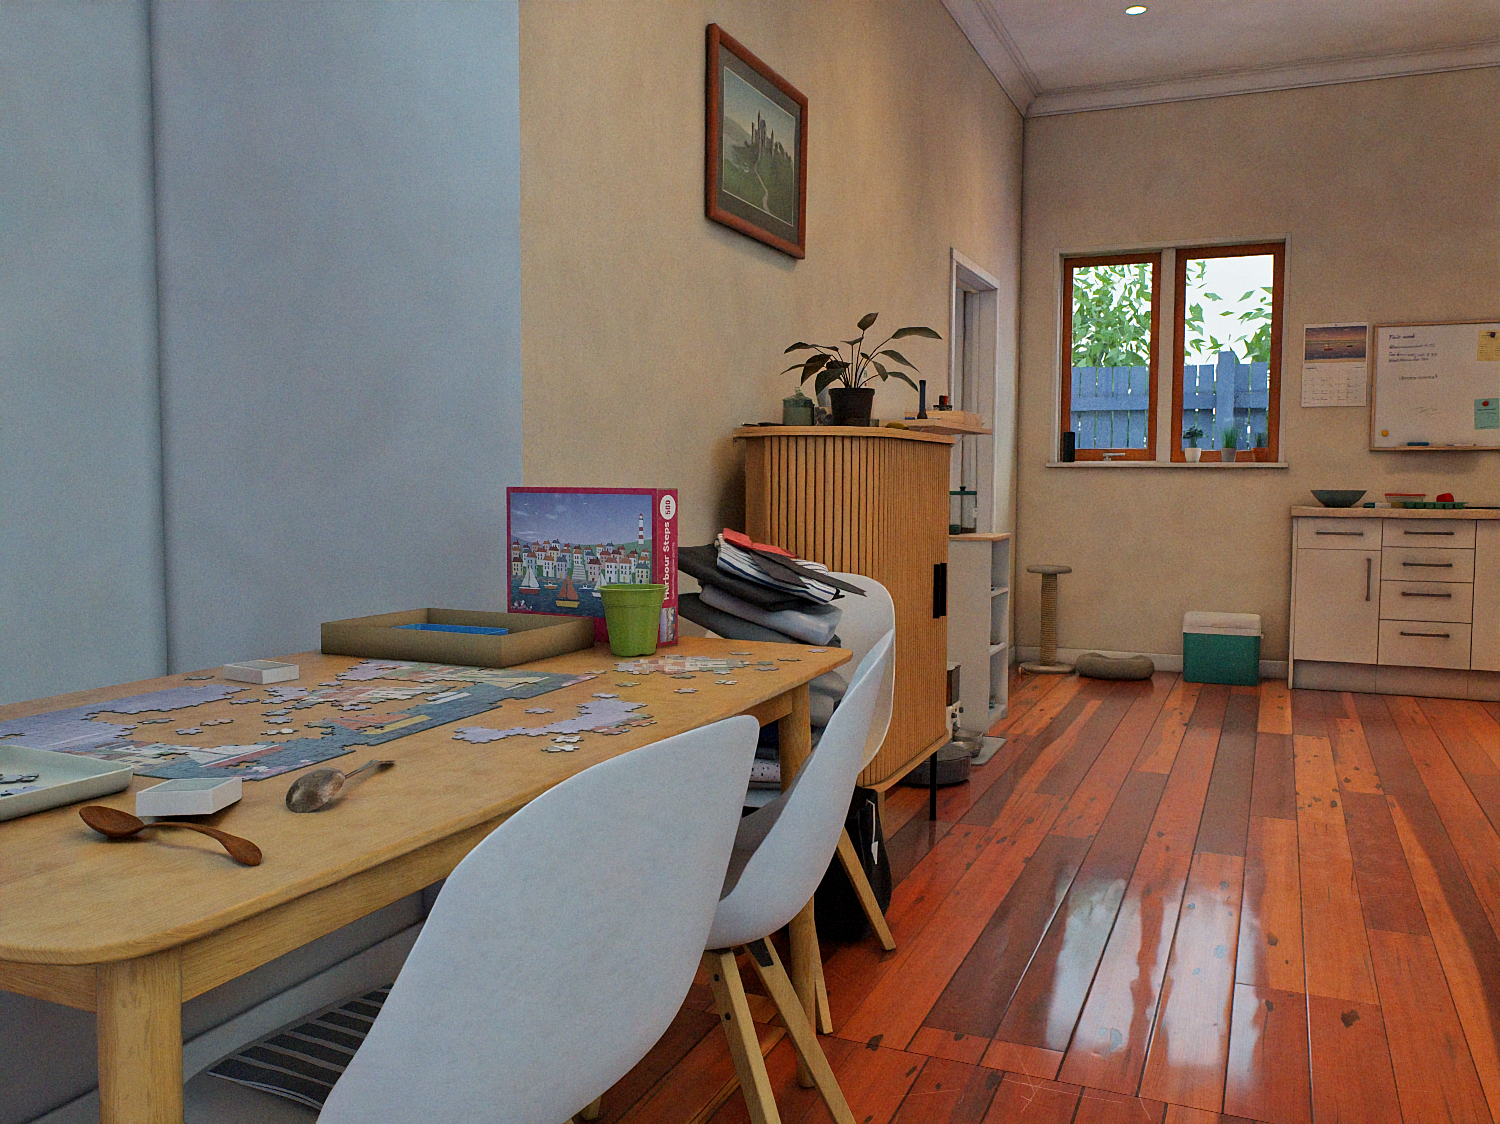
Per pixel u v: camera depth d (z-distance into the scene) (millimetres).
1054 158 6613
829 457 2923
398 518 2480
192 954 888
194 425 2686
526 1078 950
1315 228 6130
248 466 2631
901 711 3200
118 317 2620
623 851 973
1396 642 5772
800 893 1485
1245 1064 2144
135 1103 833
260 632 2645
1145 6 5327
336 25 2469
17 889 849
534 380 2384
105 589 2611
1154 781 4146
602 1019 1018
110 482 2614
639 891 1013
